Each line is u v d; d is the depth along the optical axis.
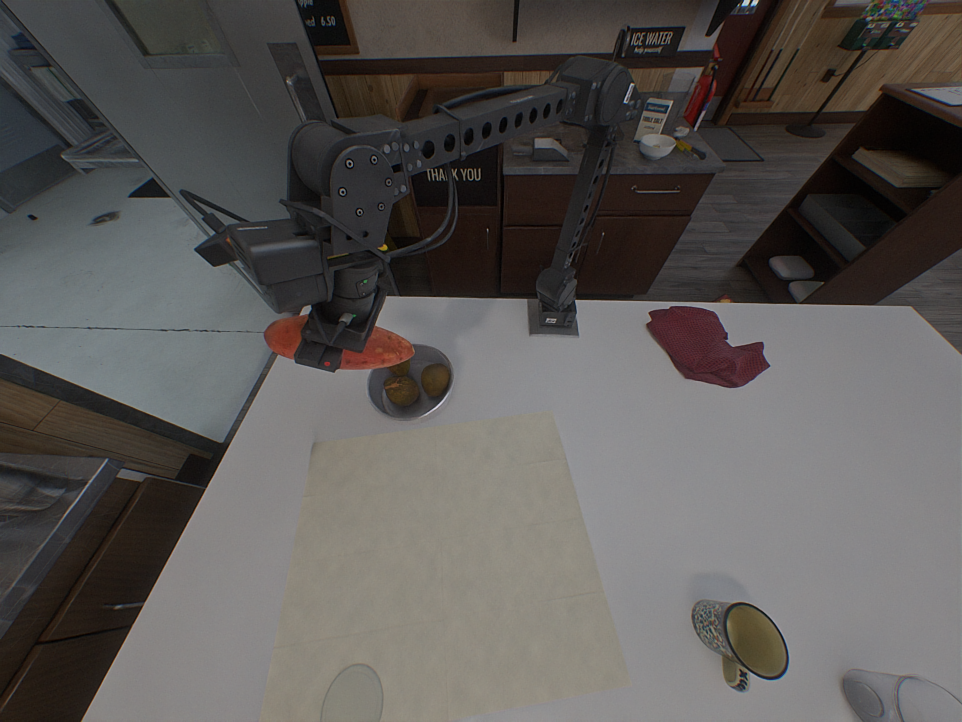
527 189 1.440
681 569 0.556
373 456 0.690
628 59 1.466
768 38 3.088
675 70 1.500
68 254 2.560
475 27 1.412
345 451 0.698
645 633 0.508
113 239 2.669
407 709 0.467
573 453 0.682
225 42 0.954
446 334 0.889
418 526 0.607
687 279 2.181
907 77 3.292
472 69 1.524
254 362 1.866
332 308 0.335
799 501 0.615
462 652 0.501
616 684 0.476
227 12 0.902
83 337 2.022
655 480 0.645
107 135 1.675
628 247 1.653
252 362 1.866
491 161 1.384
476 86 1.564
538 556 0.573
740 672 0.427
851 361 0.799
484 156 1.368
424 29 1.425
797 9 2.932
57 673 0.574
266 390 0.798
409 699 0.473
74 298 2.244
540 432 0.711
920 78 3.294
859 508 0.605
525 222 1.583
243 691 0.483
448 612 0.530
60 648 0.577
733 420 0.716
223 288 2.263
